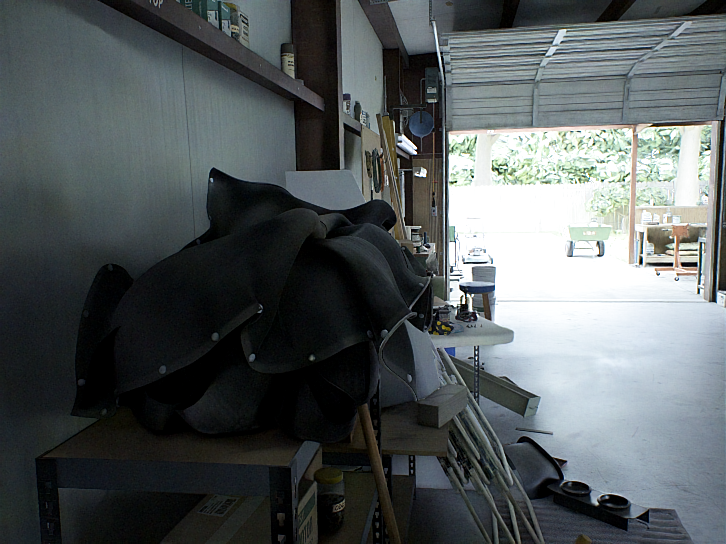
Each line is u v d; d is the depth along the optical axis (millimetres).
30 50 1559
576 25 6877
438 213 9953
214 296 1116
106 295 1391
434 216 9967
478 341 3954
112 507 1889
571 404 5178
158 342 1161
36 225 1560
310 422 1186
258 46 3278
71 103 1710
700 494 3657
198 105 2539
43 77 1602
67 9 1710
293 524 1127
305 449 1232
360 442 2448
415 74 9752
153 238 2139
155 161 2164
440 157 9846
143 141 2085
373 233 1558
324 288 1169
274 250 1153
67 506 1674
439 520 3409
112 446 1225
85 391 1259
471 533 3276
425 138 9844
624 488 3737
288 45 3274
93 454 1190
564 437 4502
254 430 1288
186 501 2410
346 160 5778
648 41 7525
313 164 3934
